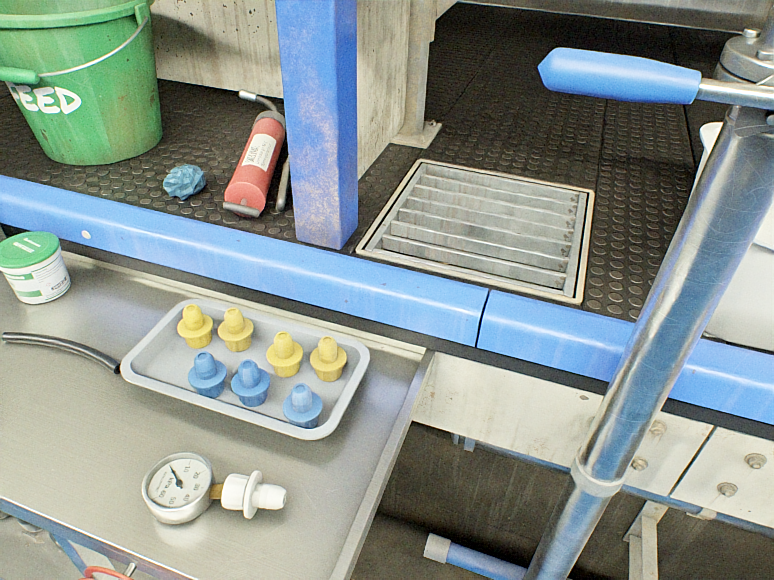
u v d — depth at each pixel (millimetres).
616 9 1828
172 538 508
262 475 561
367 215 837
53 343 682
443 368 708
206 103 1164
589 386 628
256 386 610
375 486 539
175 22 1094
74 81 831
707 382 554
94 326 722
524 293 703
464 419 755
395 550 1425
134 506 531
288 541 509
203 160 962
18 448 577
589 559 1303
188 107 1145
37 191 780
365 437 600
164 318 693
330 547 506
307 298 679
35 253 719
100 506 530
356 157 732
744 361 557
